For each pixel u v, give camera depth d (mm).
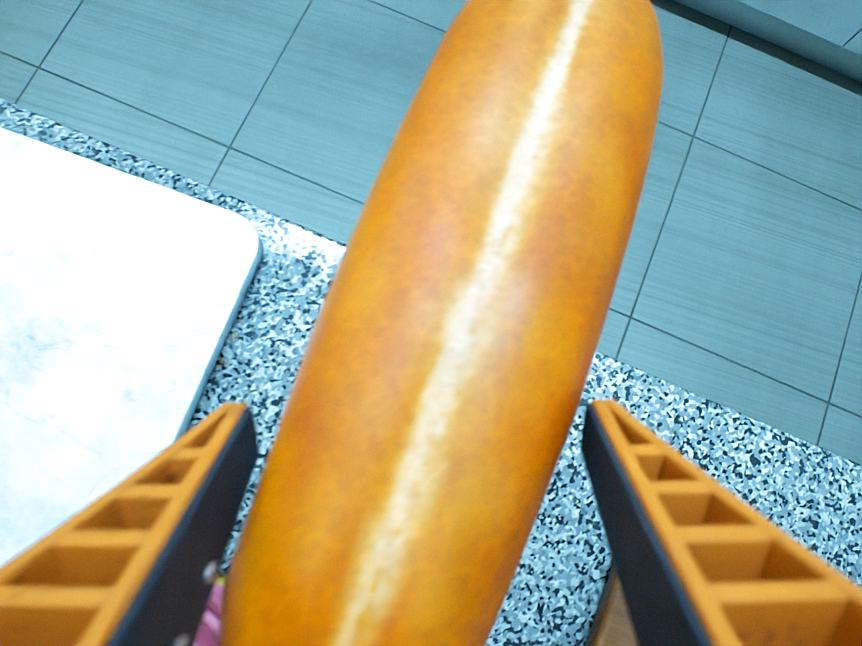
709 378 1237
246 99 1285
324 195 1255
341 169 1269
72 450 280
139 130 1254
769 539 72
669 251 1286
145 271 299
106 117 1255
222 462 90
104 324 292
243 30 1318
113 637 60
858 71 1385
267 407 301
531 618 290
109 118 1255
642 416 314
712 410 318
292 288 314
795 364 1257
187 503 80
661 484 82
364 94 1308
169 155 1248
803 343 1268
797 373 1253
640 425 97
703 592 64
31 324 290
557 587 294
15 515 272
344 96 1303
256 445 107
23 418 281
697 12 1415
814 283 1297
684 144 1341
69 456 279
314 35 1327
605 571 297
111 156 321
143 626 65
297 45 1319
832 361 1264
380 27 1343
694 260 1287
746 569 74
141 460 281
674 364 1238
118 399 286
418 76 1326
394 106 1307
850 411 1246
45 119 323
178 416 287
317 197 1253
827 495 313
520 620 290
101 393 286
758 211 1321
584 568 297
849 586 64
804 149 1362
